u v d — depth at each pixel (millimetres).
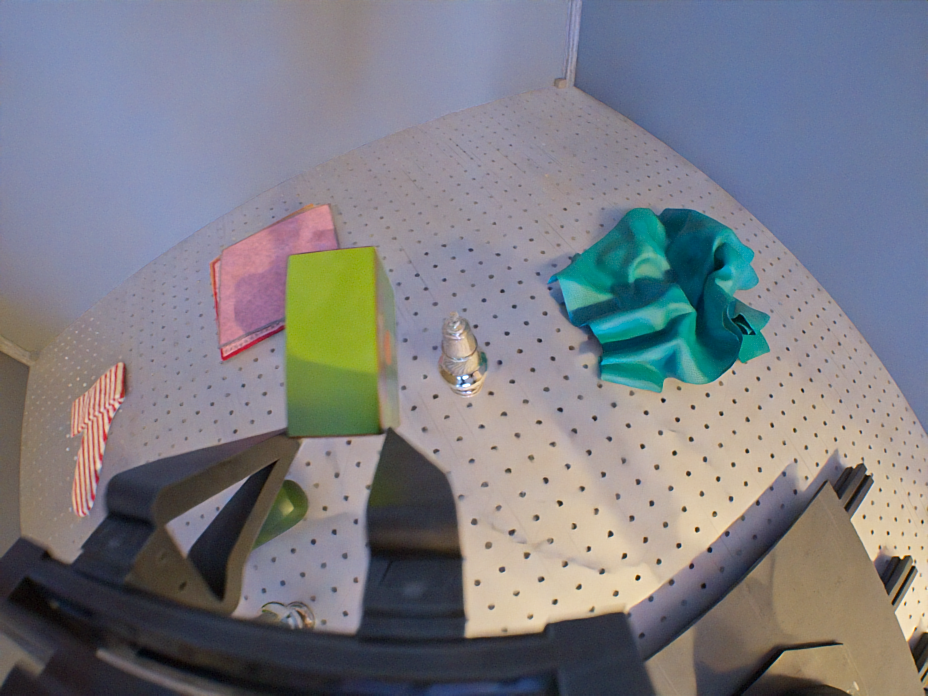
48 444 374
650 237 392
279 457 125
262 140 489
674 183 496
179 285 485
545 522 308
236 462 99
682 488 306
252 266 469
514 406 360
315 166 581
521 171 522
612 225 459
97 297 496
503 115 612
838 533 227
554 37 559
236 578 90
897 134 198
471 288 428
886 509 248
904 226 238
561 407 355
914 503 239
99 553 52
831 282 374
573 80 645
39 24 157
